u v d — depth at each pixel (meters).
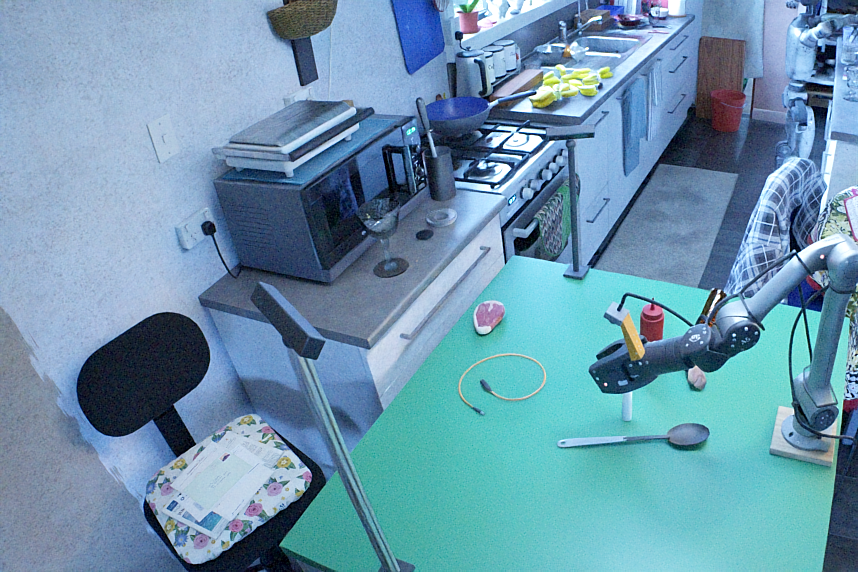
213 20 1.481
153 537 1.634
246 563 1.377
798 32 3.038
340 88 2.054
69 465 1.341
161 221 1.503
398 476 1.341
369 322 1.556
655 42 3.459
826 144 4.628
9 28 0.999
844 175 2.578
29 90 1.072
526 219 2.316
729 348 1.143
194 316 1.682
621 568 1.164
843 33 4.716
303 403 1.817
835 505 2.161
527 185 2.285
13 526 1.203
